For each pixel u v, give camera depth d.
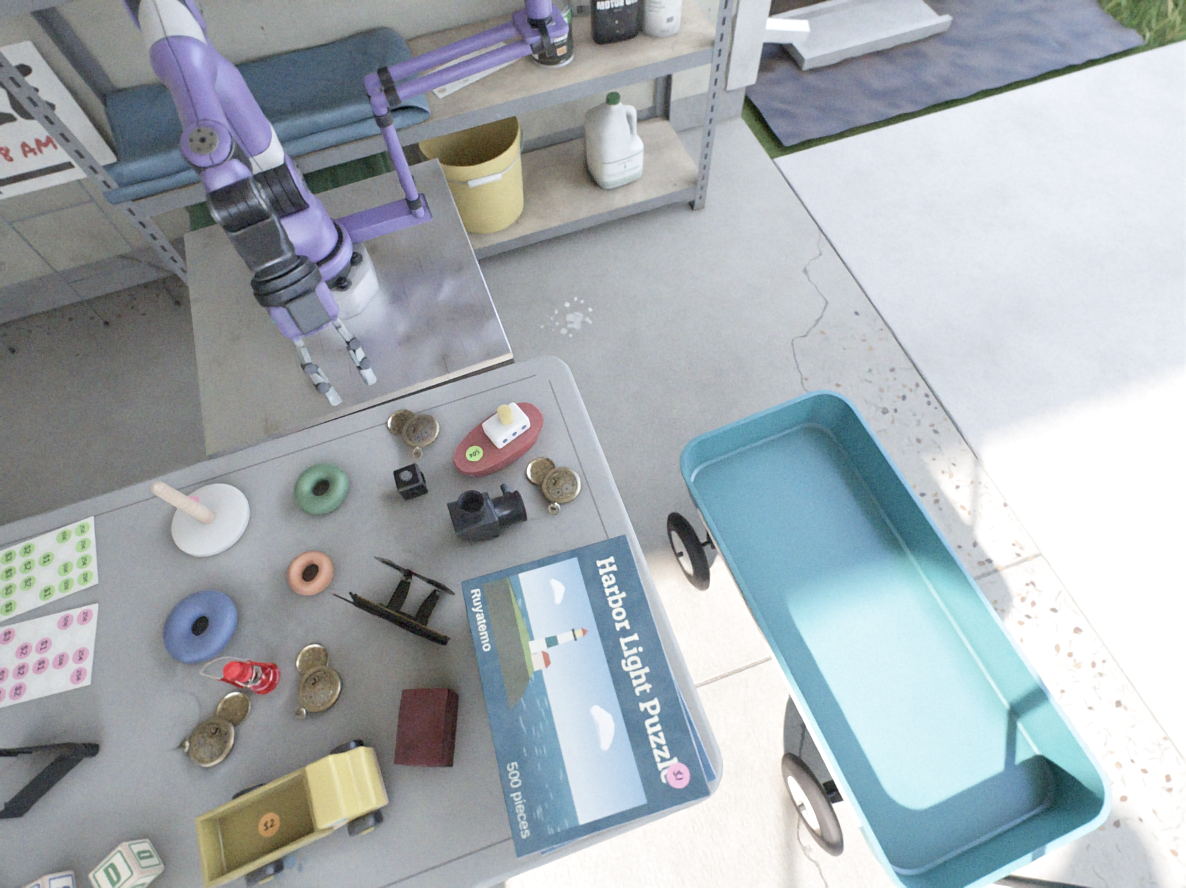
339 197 1.137
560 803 0.595
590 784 0.601
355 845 0.666
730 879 1.255
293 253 0.630
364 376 0.729
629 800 0.594
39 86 1.467
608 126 1.790
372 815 0.651
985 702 1.146
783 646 1.205
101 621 0.784
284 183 0.829
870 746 1.124
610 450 1.680
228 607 0.764
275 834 0.641
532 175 2.002
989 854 1.005
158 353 1.892
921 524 1.214
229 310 1.035
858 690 1.165
